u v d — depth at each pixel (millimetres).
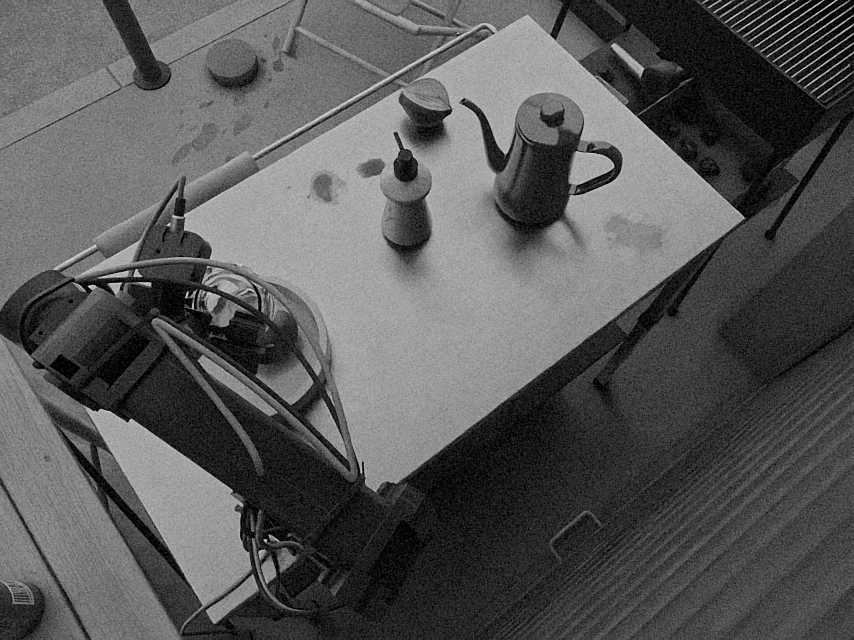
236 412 474
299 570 1293
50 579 922
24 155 2006
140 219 1042
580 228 1035
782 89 1229
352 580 456
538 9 2278
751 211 1691
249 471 465
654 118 1761
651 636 458
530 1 2291
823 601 319
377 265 1002
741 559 473
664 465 1694
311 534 458
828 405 763
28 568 926
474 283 995
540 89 1135
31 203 1945
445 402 925
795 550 404
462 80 1138
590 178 1070
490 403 926
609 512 1647
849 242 1338
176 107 2087
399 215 951
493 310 979
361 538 469
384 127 1098
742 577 417
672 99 1739
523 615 1161
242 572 837
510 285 995
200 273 600
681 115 1775
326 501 470
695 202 1058
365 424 911
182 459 887
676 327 1848
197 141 2042
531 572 1590
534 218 1014
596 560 1065
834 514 412
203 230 1017
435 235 1024
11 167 1989
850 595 288
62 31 2188
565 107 903
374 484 881
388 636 1540
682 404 1766
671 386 1784
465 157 1079
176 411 466
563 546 1614
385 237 1021
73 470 977
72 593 916
